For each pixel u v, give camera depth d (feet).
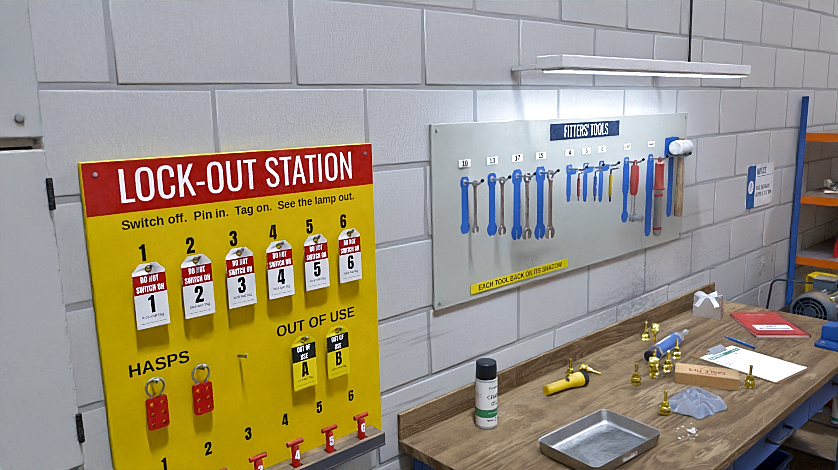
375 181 5.828
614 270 8.650
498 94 6.751
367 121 5.693
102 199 4.256
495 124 6.719
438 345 6.605
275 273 5.092
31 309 2.814
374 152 5.777
